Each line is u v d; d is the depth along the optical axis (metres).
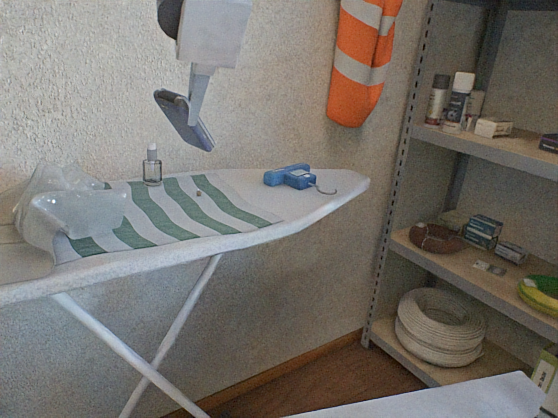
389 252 1.759
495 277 1.387
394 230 1.722
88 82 0.888
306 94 1.223
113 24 0.877
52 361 1.067
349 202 1.501
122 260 0.631
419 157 1.643
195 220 0.772
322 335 1.697
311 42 1.170
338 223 1.507
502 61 1.566
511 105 1.564
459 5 1.462
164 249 0.670
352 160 1.432
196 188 0.918
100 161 0.960
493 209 1.680
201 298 1.271
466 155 1.720
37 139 0.872
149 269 0.655
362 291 1.748
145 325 1.190
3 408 1.038
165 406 1.345
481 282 1.351
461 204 1.790
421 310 1.785
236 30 0.435
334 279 1.611
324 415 0.603
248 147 1.174
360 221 1.575
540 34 1.451
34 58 0.820
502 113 1.595
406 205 1.708
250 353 1.487
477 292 1.335
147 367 0.896
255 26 1.058
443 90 1.361
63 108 0.879
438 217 1.701
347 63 1.162
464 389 0.670
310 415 0.602
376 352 1.782
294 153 1.276
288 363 1.614
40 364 1.052
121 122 0.955
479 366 1.610
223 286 1.304
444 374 1.557
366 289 1.759
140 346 1.206
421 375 1.573
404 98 1.471
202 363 1.370
